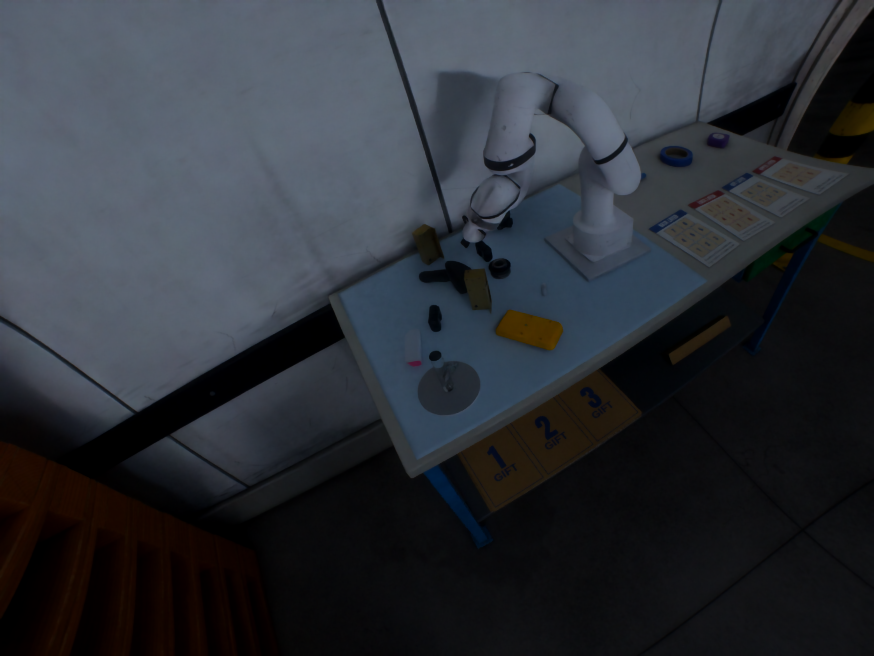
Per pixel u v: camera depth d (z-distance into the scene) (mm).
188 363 1149
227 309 1099
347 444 1681
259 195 941
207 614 1209
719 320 1480
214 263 998
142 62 652
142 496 1416
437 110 986
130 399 1128
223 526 1709
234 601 1358
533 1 871
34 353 899
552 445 1405
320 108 868
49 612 761
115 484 1314
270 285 1114
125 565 947
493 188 799
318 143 921
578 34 974
